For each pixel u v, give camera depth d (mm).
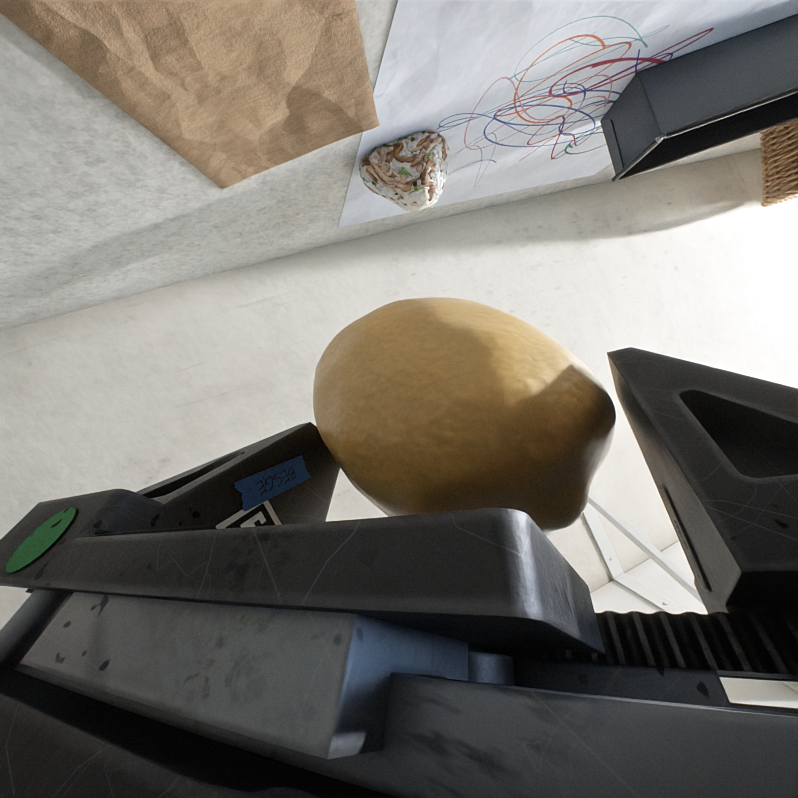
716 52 282
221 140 222
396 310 76
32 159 188
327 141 258
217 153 233
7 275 286
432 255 509
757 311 680
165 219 289
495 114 292
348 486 486
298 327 465
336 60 190
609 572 602
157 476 428
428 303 75
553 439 55
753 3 245
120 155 208
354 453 65
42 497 398
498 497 56
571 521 62
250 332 451
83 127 180
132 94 170
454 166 362
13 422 389
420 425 56
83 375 406
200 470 74
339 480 483
